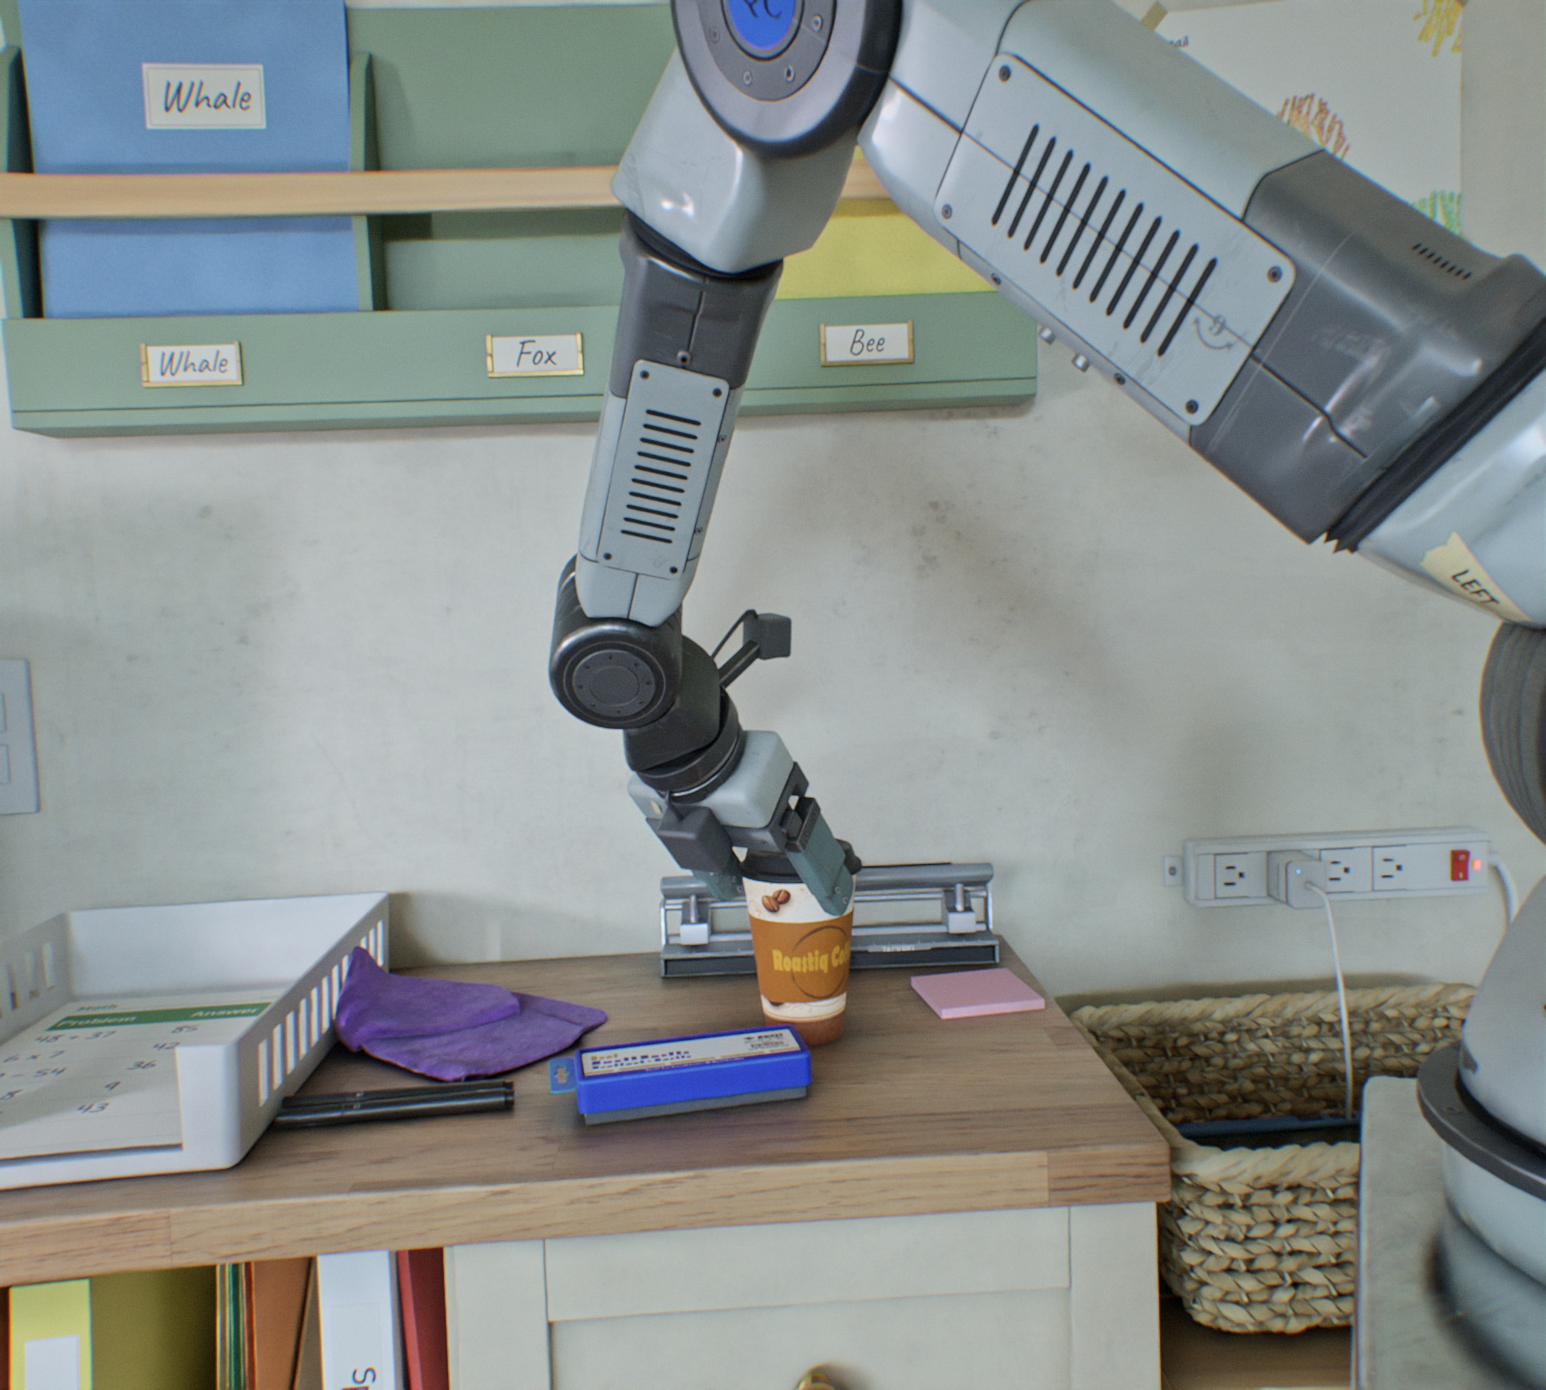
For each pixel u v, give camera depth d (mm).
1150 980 1113
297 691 1067
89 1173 695
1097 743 1097
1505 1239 376
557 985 997
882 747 1089
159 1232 662
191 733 1066
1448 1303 357
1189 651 1094
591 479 619
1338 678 1101
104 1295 759
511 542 1065
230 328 984
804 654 1081
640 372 561
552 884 1086
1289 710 1101
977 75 412
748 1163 676
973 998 903
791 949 830
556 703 1076
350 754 1072
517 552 1065
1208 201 380
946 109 422
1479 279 364
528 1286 692
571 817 1083
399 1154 708
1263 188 376
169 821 1070
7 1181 693
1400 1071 1008
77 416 984
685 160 503
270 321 985
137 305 1006
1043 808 1099
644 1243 693
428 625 1067
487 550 1064
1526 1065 370
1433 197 1073
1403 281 361
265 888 1077
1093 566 1086
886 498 1074
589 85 1033
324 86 1014
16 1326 743
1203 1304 766
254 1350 823
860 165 992
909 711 1088
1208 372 397
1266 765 1104
